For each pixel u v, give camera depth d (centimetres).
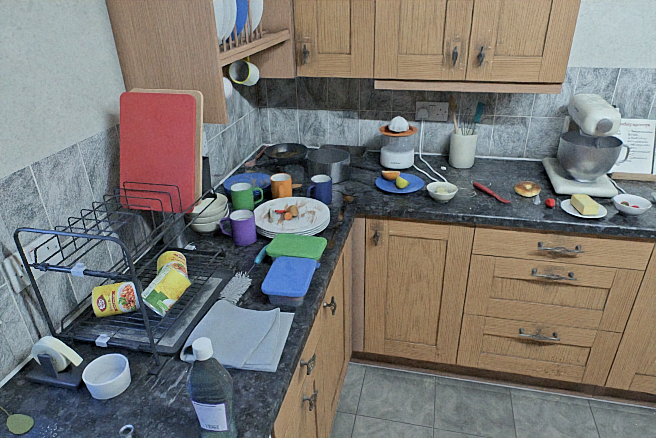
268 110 231.0
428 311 195.2
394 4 169.0
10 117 98.2
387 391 211.4
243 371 103.3
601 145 183.2
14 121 99.2
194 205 122.4
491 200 177.1
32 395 98.6
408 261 185.9
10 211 100.1
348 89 217.2
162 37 123.4
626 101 193.9
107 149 128.0
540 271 174.3
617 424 193.7
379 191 186.5
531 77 170.2
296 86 222.2
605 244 163.9
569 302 178.5
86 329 116.4
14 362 104.4
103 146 126.4
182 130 116.4
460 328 197.4
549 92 173.2
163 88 130.2
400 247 183.7
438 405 204.1
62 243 115.2
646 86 189.7
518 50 167.7
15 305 103.4
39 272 107.9
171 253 125.6
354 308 202.3
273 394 97.5
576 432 190.8
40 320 110.5
